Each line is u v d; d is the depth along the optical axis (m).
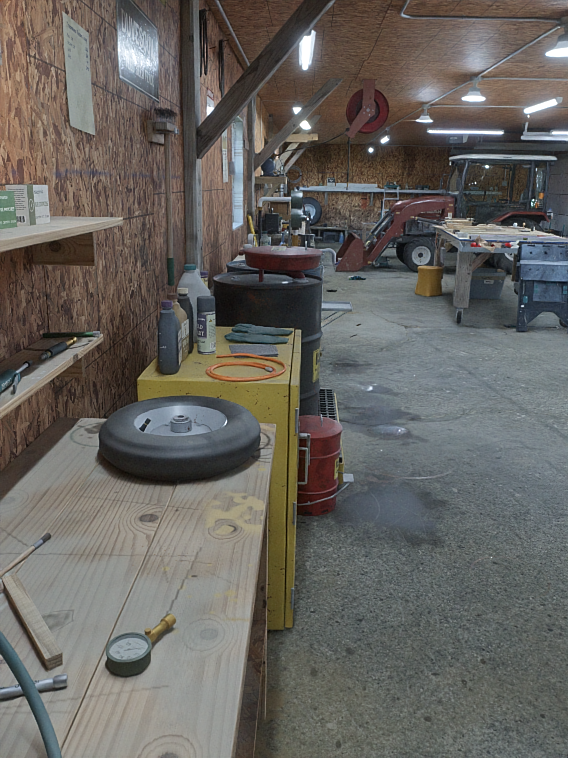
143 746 0.732
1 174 1.385
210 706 0.790
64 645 0.888
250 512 1.259
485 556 2.794
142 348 2.639
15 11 1.428
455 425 4.326
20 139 1.472
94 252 1.543
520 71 6.126
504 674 2.116
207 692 0.811
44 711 0.721
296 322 3.268
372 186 17.603
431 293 9.380
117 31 2.174
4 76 1.386
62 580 1.033
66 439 1.594
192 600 0.990
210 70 4.220
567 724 1.921
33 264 1.562
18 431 1.504
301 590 2.536
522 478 3.554
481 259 7.352
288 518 2.141
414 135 14.103
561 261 7.045
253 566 1.081
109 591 1.008
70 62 1.758
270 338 2.518
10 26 1.406
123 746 0.731
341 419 4.396
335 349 6.260
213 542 1.151
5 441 1.439
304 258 3.255
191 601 0.988
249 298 3.203
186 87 3.305
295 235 4.944
